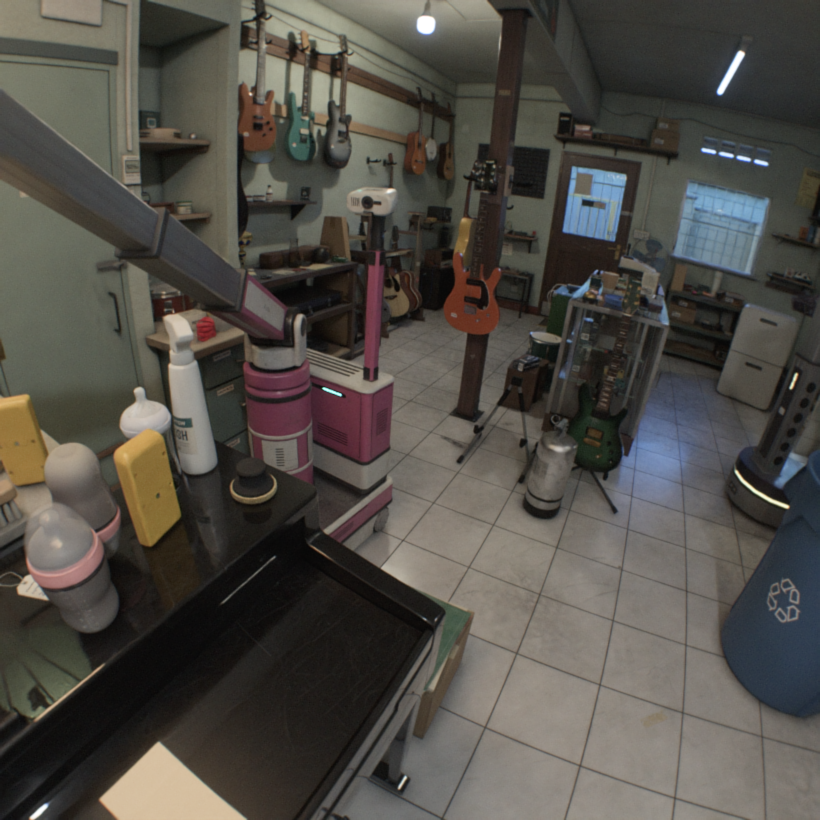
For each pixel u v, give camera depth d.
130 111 1.211
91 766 0.356
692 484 2.408
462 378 2.848
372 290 1.438
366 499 1.720
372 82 3.503
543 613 1.576
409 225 4.946
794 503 1.179
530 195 5.046
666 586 1.700
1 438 0.504
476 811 0.948
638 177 4.408
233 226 1.825
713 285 4.368
